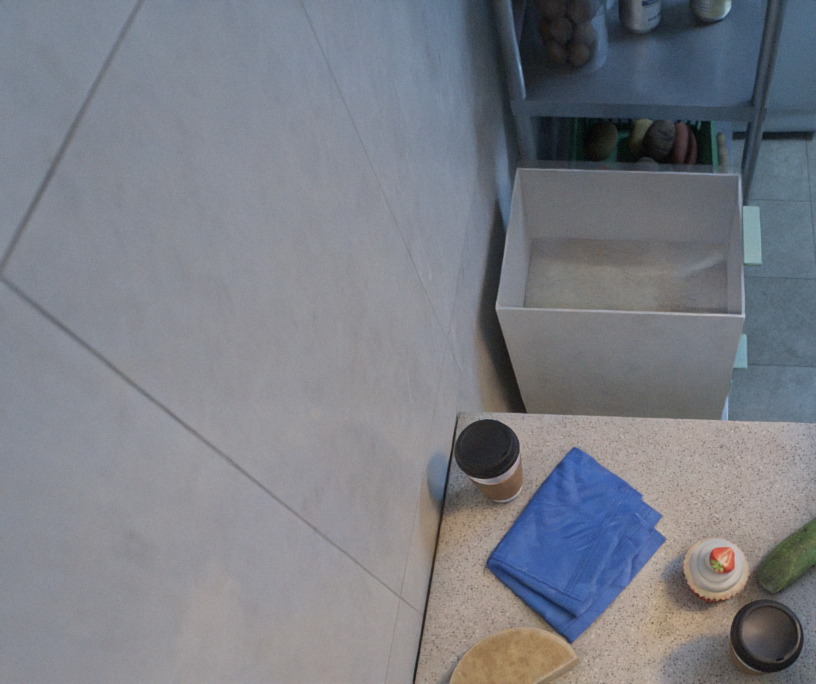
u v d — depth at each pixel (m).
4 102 0.245
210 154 0.358
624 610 0.724
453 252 0.790
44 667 0.269
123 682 0.310
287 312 0.438
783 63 1.931
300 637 0.469
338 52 0.494
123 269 0.302
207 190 0.356
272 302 0.420
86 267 0.282
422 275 0.688
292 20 0.432
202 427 0.359
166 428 0.332
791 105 2.051
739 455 0.797
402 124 0.621
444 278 0.760
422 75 0.668
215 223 0.364
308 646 0.481
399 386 0.636
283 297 0.433
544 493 0.764
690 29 1.058
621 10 1.029
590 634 0.713
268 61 0.407
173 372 0.336
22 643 0.259
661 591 0.732
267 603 0.427
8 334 0.249
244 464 0.397
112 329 0.297
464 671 0.671
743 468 0.790
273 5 0.410
